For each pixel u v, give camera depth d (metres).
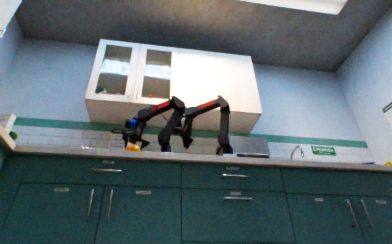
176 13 2.486
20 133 2.093
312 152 2.459
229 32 2.676
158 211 1.358
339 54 2.953
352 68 2.904
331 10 2.435
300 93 2.886
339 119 2.765
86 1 2.368
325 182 1.618
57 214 1.272
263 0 2.337
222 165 1.567
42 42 2.675
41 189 1.324
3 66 2.352
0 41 2.287
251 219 1.414
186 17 2.524
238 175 1.504
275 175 1.588
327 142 2.558
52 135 2.128
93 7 2.417
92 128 2.222
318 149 2.490
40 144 2.069
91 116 2.187
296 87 2.928
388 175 1.726
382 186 1.671
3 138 1.271
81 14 2.472
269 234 1.386
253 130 2.498
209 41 2.763
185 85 2.242
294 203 1.507
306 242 1.394
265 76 2.944
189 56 2.450
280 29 2.660
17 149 1.380
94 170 1.384
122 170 1.448
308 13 2.519
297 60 3.011
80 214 1.289
